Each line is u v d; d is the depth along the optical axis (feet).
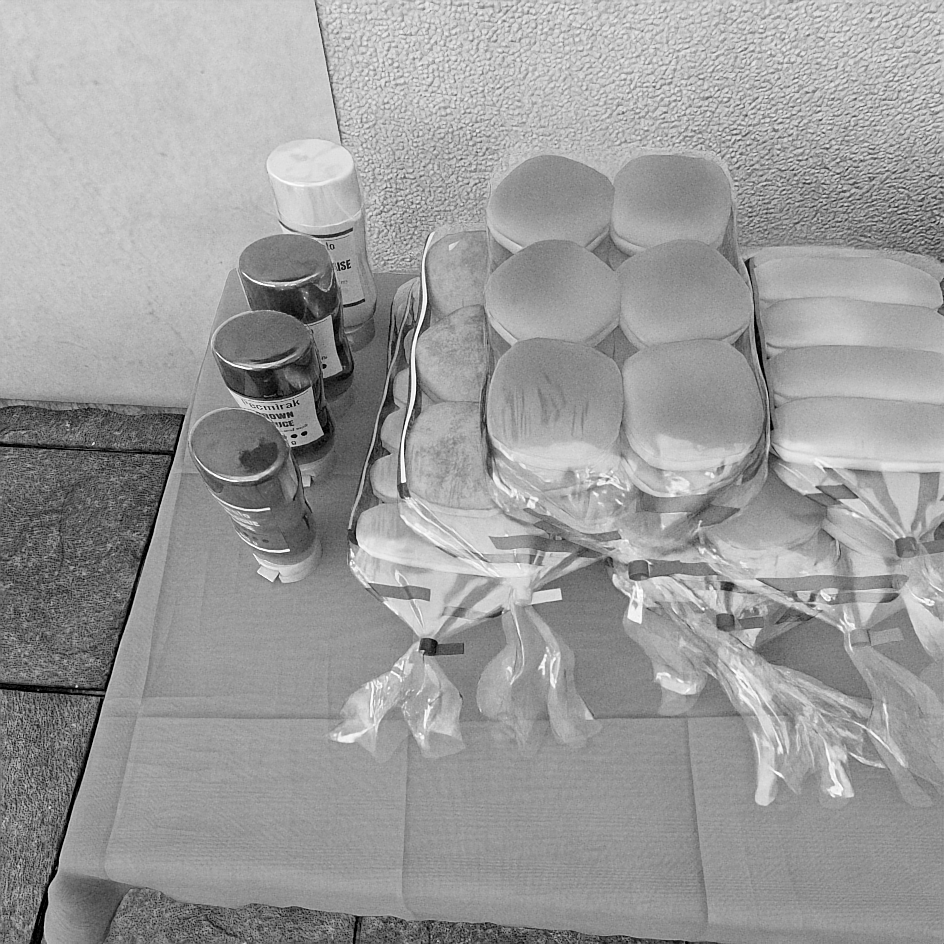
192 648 2.453
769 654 2.358
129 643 2.454
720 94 3.416
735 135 3.573
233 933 4.143
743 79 3.352
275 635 2.464
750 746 2.281
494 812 2.213
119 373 5.383
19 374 5.476
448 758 2.284
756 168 3.707
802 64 3.280
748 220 3.958
